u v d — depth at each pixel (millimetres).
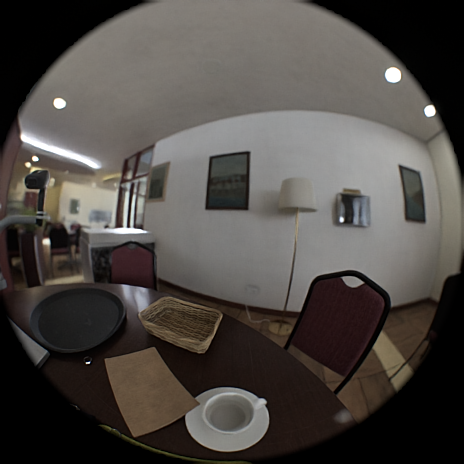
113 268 744
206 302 1695
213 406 96
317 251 1280
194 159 1890
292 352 780
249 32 366
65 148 1424
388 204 906
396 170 804
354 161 1086
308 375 157
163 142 2203
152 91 1034
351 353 224
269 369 202
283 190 1129
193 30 332
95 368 96
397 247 829
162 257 2083
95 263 746
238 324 398
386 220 924
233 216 1646
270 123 1475
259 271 1514
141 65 598
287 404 95
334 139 1169
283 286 1403
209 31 363
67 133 1061
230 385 162
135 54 429
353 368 181
